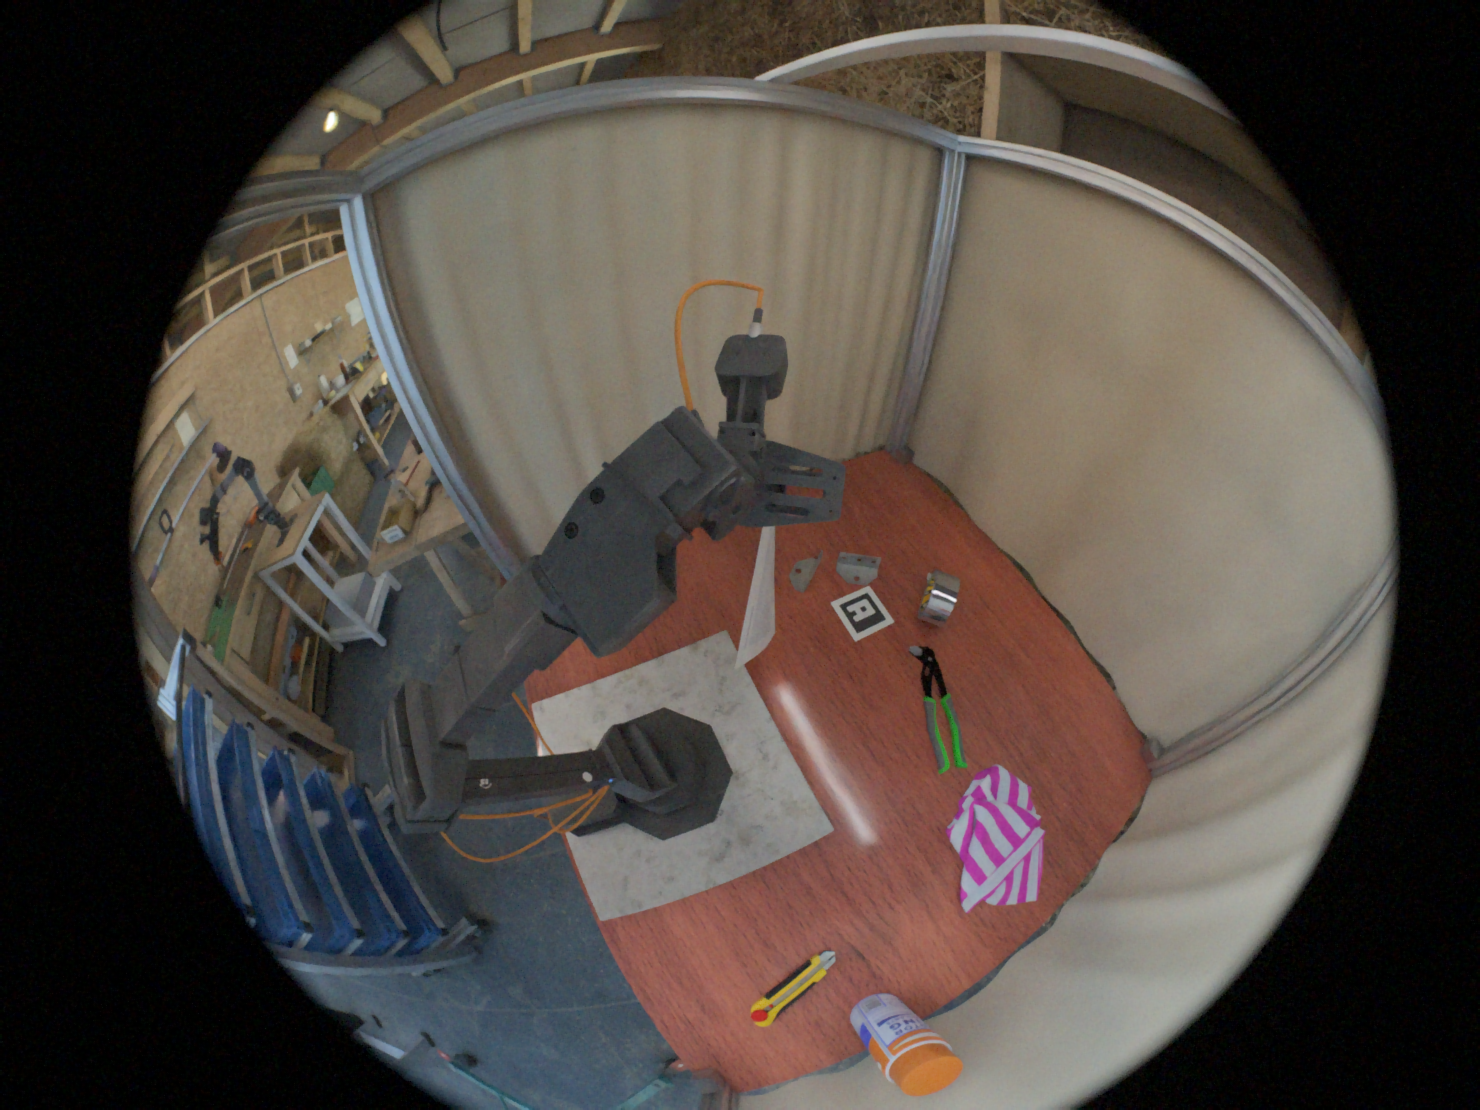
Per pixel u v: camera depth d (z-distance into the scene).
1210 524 0.356
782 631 0.729
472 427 0.534
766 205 0.499
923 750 0.581
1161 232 0.235
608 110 0.278
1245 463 0.262
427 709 0.180
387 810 0.853
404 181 0.196
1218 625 0.356
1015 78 0.294
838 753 0.584
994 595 0.781
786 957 0.366
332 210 1.113
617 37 0.934
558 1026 0.462
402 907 0.464
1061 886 0.376
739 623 0.739
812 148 0.431
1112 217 0.300
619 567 0.174
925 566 0.831
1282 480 0.195
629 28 0.887
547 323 0.496
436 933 0.451
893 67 0.465
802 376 0.805
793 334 0.716
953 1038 0.181
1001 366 0.697
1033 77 0.277
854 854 0.475
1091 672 0.646
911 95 0.524
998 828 0.454
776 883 0.448
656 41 1.087
